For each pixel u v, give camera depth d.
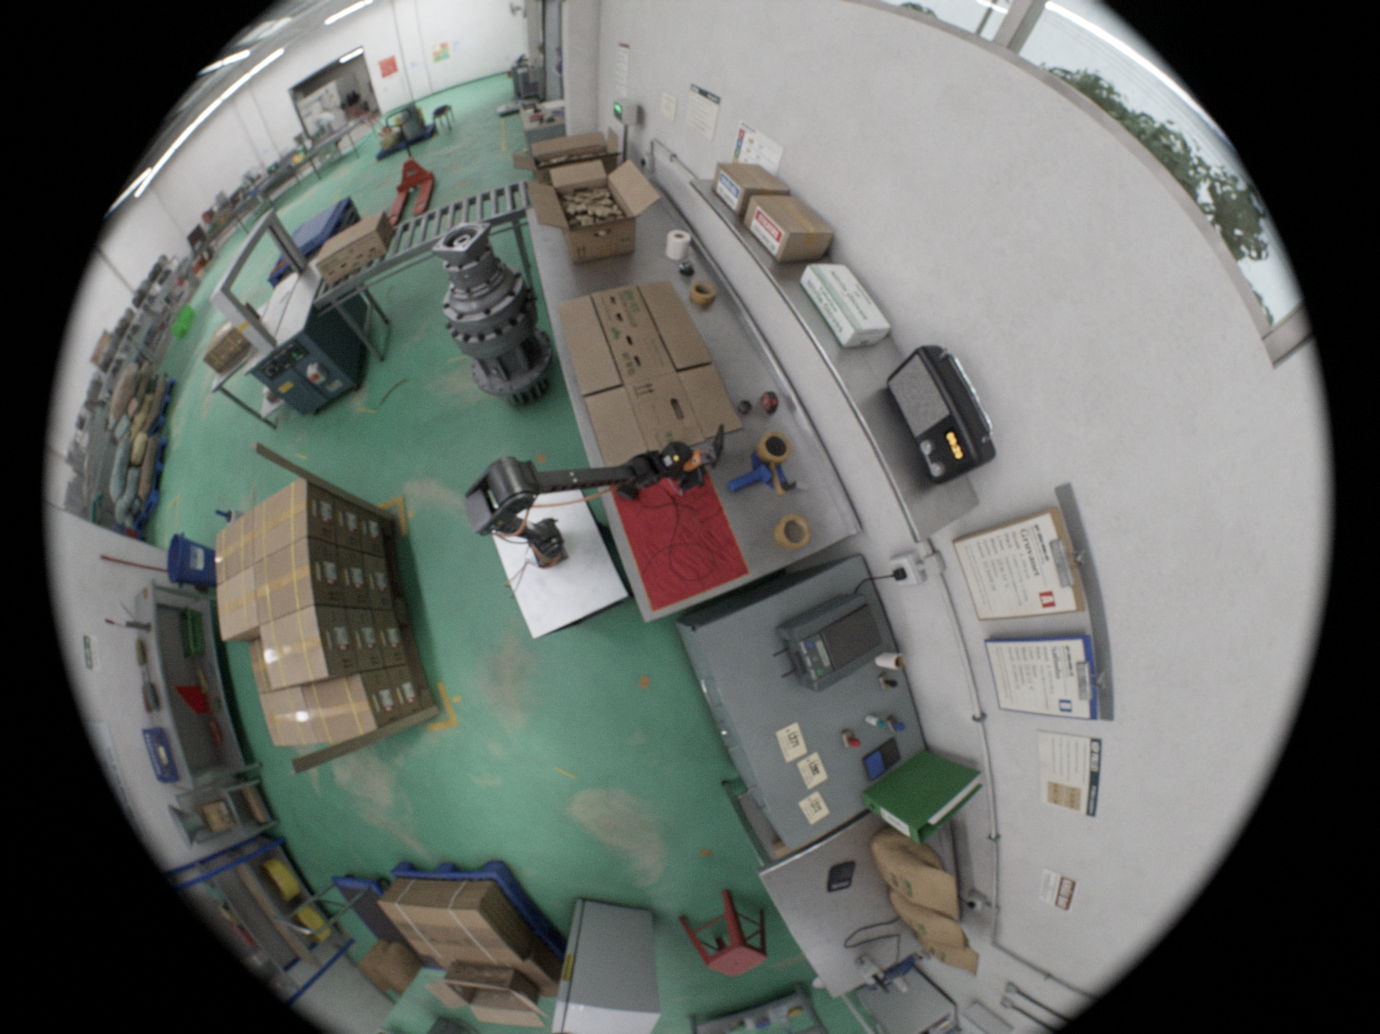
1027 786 0.526
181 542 0.864
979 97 0.229
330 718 0.938
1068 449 0.425
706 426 1.211
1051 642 0.485
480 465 1.940
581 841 1.393
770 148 0.792
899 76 0.323
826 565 1.313
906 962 0.922
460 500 1.866
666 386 1.228
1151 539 0.271
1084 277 0.276
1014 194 0.313
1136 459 0.287
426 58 3.555
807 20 0.345
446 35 3.077
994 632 0.684
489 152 3.165
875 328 0.684
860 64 0.366
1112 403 0.312
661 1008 0.847
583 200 1.380
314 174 3.318
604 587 1.078
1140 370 0.240
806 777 0.923
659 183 1.609
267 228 0.802
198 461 1.462
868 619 0.937
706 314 1.380
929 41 0.201
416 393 2.016
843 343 0.721
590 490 1.983
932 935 0.467
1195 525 0.177
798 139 0.684
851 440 1.077
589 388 1.189
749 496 1.172
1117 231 0.174
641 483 0.900
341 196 2.831
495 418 2.035
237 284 2.150
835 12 0.275
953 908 0.433
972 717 0.744
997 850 0.575
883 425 0.685
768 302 1.217
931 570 0.844
